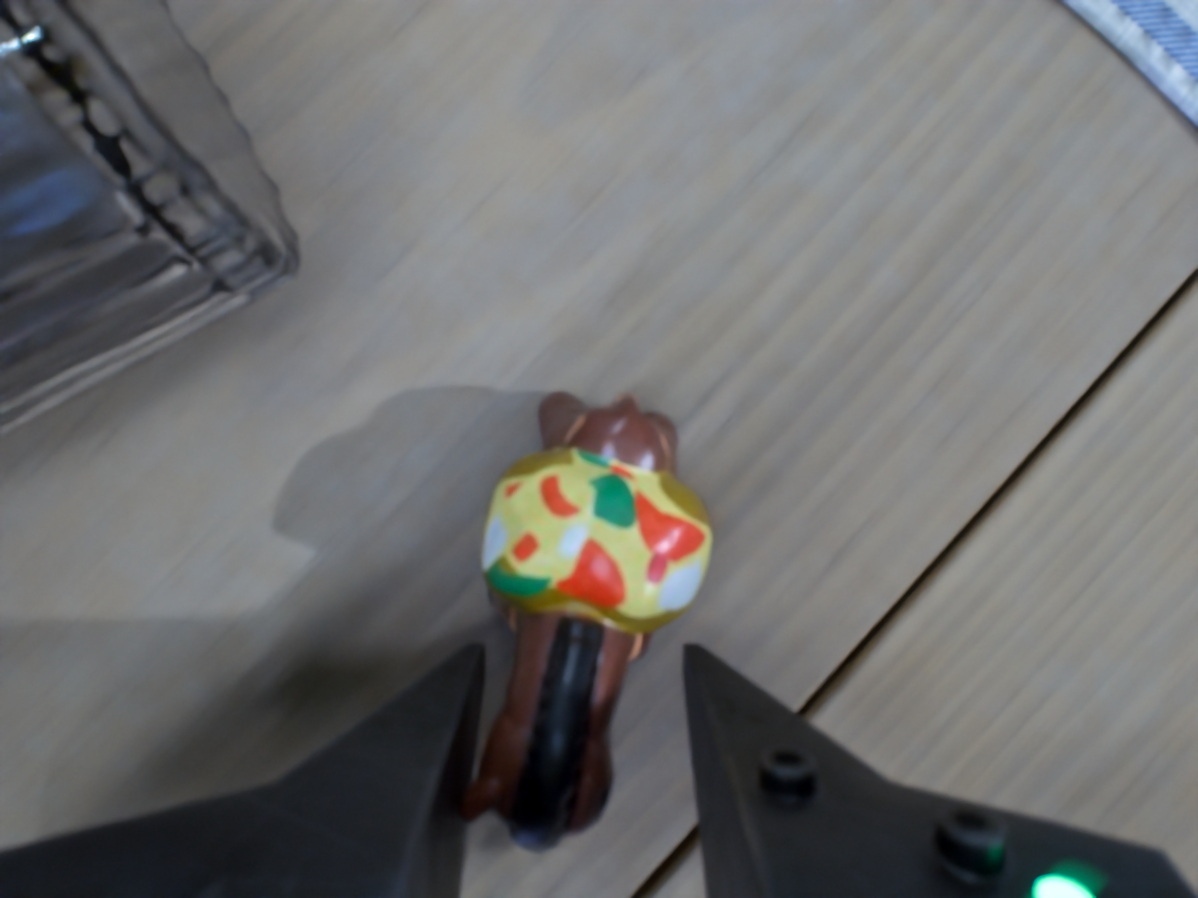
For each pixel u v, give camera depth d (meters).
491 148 0.148
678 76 0.150
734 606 0.148
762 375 0.149
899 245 0.152
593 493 0.110
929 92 0.153
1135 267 0.154
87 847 0.077
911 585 0.154
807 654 0.148
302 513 0.144
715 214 0.150
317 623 0.144
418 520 0.145
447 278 0.147
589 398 0.148
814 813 0.083
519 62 0.149
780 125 0.151
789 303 0.150
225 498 0.144
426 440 0.146
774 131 0.151
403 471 0.146
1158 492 0.153
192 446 0.144
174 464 0.144
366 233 0.147
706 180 0.150
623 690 0.146
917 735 0.149
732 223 0.150
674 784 0.146
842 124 0.152
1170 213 0.154
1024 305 0.152
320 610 0.144
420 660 0.145
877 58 0.152
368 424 0.145
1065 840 0.078
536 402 0.147
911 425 0.151
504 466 0.146
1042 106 0.154
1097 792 0.150
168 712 0.142
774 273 0.150
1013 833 0.079
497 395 0.147
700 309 0.149
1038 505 0.151
